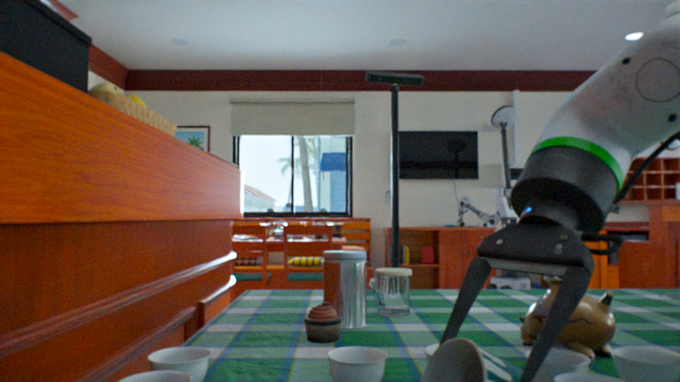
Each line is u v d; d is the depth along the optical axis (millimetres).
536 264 502
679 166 5629
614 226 5787
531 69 5782
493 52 5185
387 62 5520
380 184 5811
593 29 4549
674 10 851
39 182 543
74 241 688
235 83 5849
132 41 4860
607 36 4725
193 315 1217
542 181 531
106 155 701
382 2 3977
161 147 920
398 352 777
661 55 476
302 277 4249
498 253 530
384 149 5834
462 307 509
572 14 4212
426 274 5749
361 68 5743
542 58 5381
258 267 5287
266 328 944
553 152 548
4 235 544
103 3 3995
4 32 679
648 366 549
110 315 798
